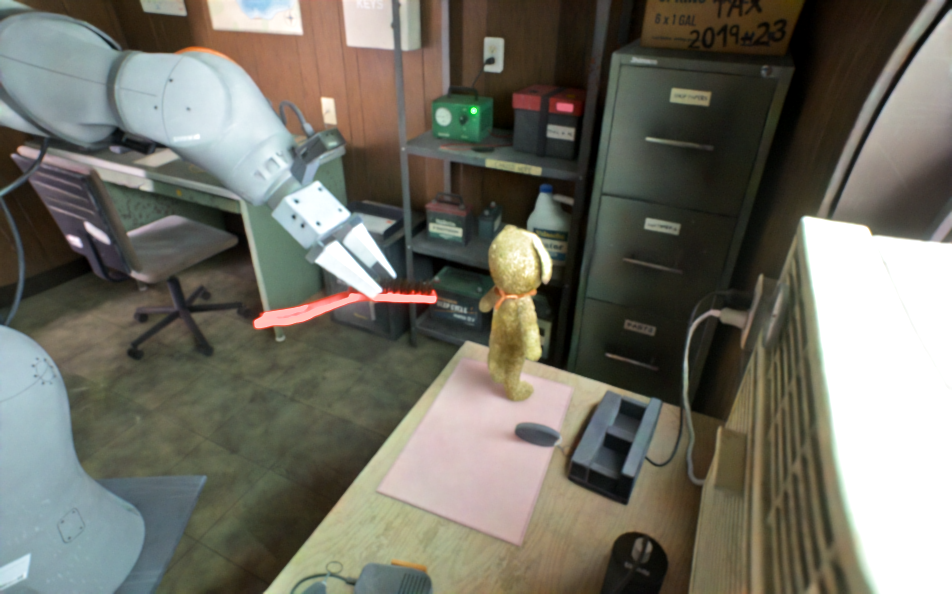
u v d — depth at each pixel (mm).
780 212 1055
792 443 295
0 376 611
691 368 1516
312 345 2425
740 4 1200
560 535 693
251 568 1529
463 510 720
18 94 598
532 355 783
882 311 302
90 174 1792
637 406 839
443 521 710
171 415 2045
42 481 684
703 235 1327
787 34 1196
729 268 1336
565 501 737
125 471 1817
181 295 2425
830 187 617
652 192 1335
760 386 404
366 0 2044
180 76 564
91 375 2237
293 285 2438
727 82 1150
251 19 2436
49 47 584
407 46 2058
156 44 2785
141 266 2026
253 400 2120
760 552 287
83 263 2935
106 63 566
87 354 2356
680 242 1362
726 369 1290
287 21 2354
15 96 592
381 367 2294
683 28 1268
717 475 361
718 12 1223
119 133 701
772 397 367
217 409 2076
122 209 2588
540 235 1944
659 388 1596
